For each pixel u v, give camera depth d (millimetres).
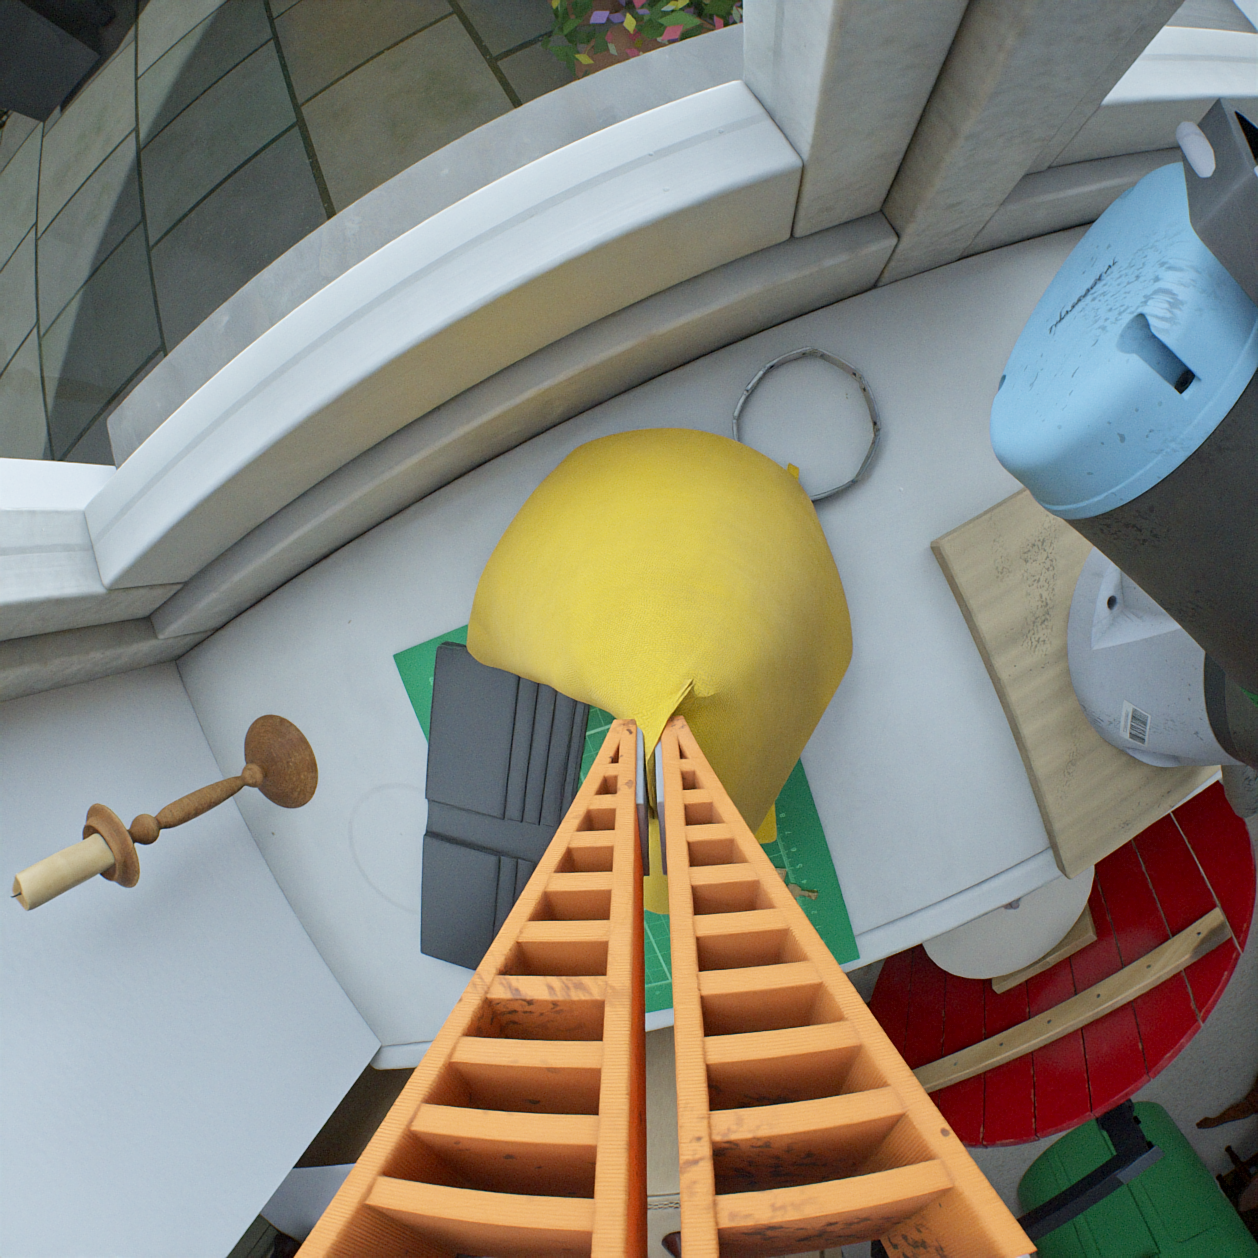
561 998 56
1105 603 223
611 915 66
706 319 230
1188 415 70
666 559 157
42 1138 125
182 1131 193
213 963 274
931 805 283
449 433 243
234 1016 267
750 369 270
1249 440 66
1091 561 236
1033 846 277
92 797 246
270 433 191
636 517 185
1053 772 256
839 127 136
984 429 256
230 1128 220
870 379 262
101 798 252
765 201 173
